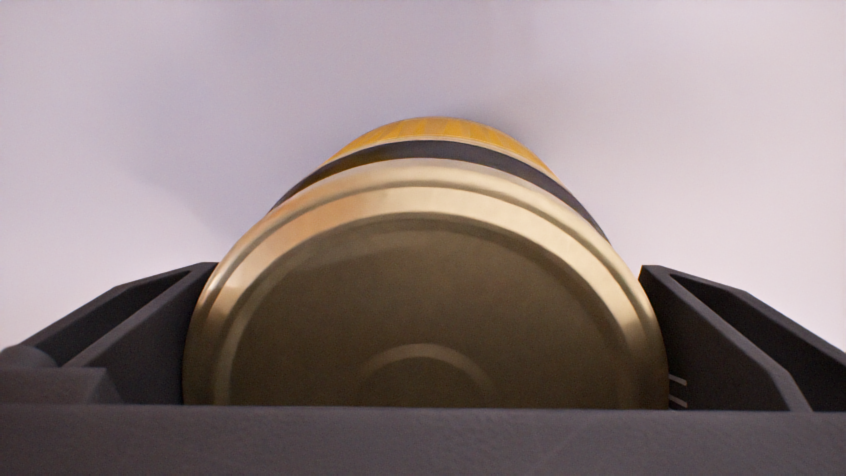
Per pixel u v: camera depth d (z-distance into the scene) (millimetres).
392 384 80
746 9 133
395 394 80
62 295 160
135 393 73
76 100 145
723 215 147
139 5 138
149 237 154
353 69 140
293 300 77
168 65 141
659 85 138
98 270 157
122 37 140
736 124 140
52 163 149
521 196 73
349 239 75
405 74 140
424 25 137
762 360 63
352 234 74
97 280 158
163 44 140
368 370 80
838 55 135
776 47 135
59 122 146
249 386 81
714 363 73
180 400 85
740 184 144
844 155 141
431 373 79
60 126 147
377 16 137
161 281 91
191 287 89
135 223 153
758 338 84
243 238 77
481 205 73
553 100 140
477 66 139
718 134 141
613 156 144
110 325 86
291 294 77
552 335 77
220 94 143
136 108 145
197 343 81
